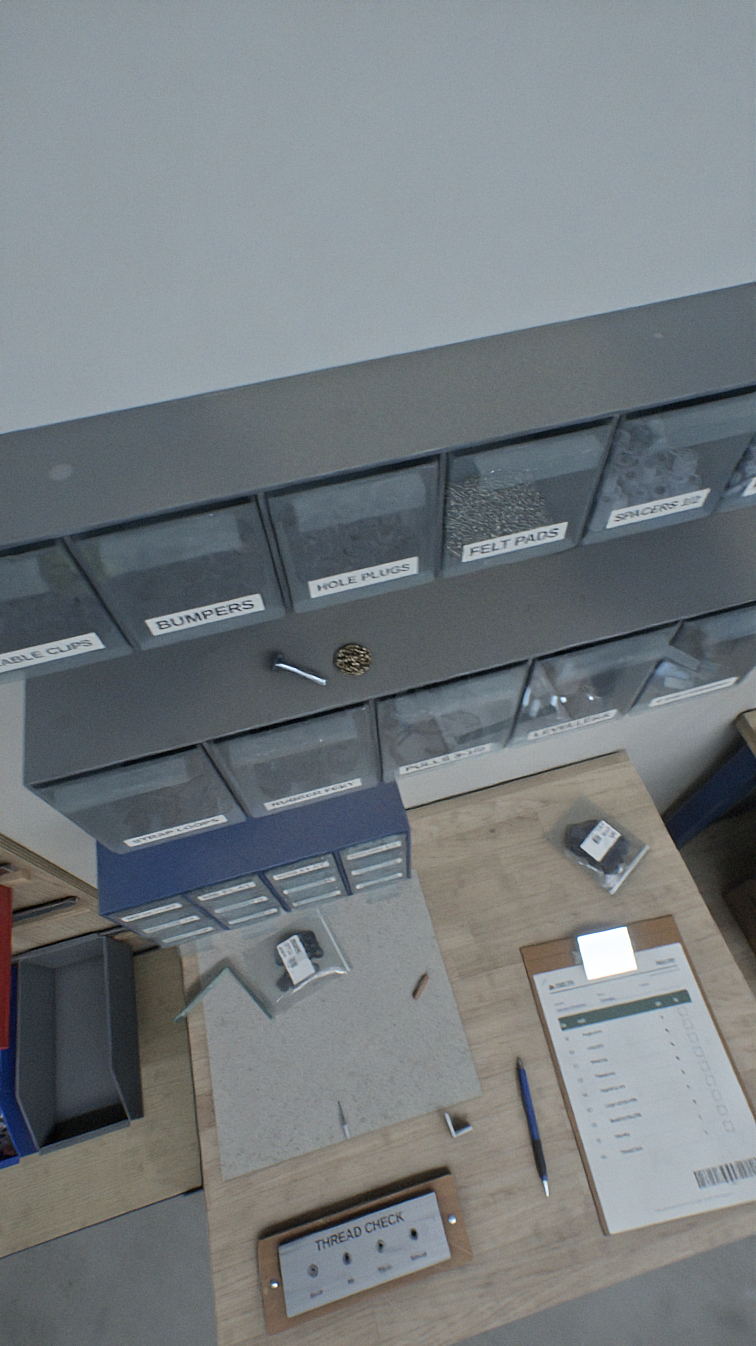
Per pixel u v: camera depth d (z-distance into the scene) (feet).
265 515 1.165
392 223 1.096
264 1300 2.475
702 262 1.311
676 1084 2.809
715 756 4.304
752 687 3.408
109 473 1.142
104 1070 3.637
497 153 1.054
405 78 0.945
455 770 3.255
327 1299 2.445
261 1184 2.691
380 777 1.942
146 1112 3.985
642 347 1.273
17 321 1.068
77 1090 3.594
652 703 1.992
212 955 3.142
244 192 1.004
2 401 1.167
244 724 1.499
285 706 1.520
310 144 0.978
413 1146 2.737
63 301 1.061
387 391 1.232
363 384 1.245
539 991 3.010
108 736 1.495
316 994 3.039
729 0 0.979
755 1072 2.834
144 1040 4.185
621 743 3.587
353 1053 2.910
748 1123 2.734
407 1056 2.897
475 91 0.980
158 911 2.110
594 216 1.178
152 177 0.960
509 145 1.049
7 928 2.630
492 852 3.362
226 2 0.837
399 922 3.192
